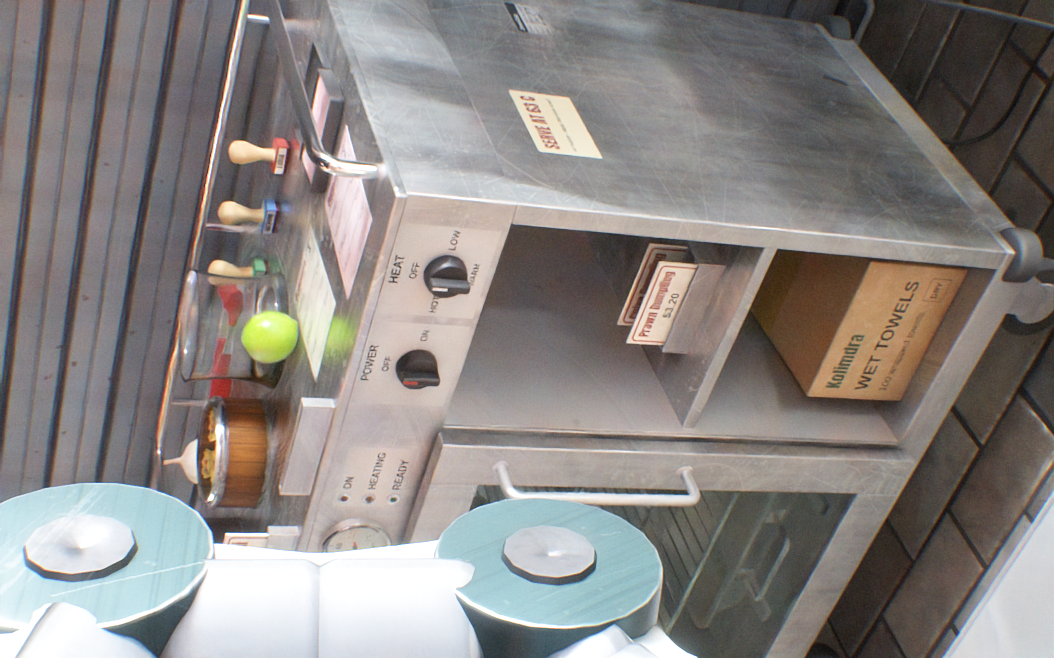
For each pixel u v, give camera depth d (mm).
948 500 1966
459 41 1649
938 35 2039
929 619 1983
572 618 90
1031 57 1865
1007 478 1859
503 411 1613
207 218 1929
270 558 93
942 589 1963
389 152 1399
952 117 2002
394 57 1574
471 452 1563
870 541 1886
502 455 1578
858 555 1854
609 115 1609
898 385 1763
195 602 90
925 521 2003
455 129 1487
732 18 1933
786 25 1968
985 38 1950
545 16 1768
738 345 1849
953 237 1612
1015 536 1842
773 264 1816
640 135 1593
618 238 1862
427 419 1553
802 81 1834
